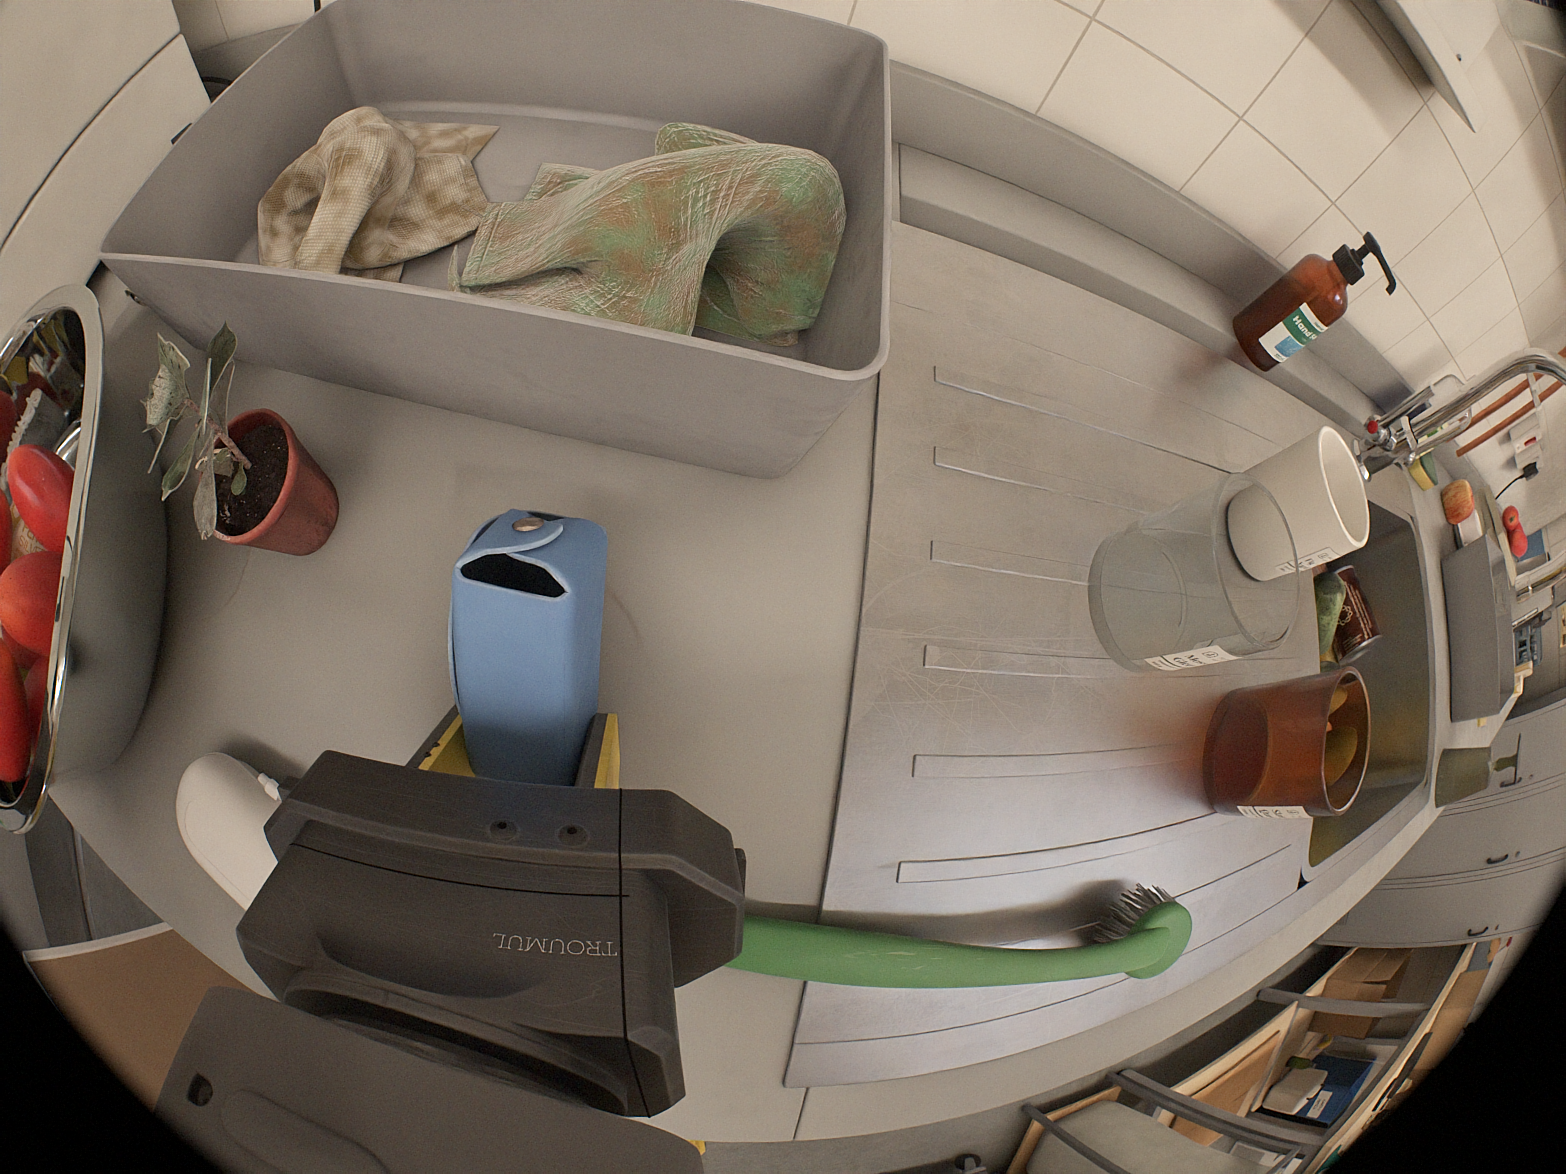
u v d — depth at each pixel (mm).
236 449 143
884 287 164
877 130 217
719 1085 124
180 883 92
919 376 274
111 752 93
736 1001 146
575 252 223
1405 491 394
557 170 284
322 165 196
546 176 281
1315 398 407
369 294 135
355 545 191
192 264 120
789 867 175
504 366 170
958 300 303
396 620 184
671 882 88
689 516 226
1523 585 125
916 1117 119
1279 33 189
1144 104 289
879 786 192
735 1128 111
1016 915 173
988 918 171
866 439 257
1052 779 202
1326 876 183
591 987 57
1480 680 239
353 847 70
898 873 176
